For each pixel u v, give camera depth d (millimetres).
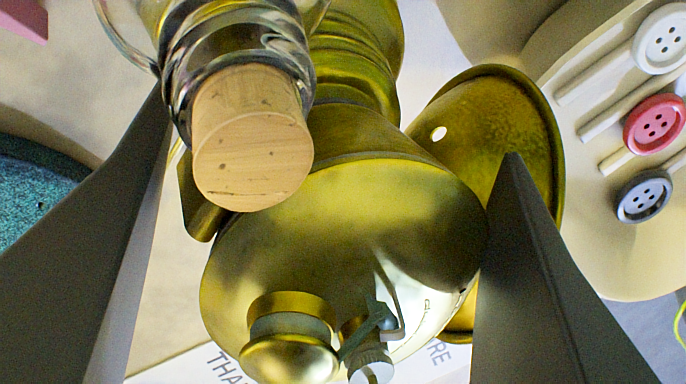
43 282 117
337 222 151
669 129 280
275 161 116
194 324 307
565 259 149
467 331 205
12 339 108
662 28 250
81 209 129
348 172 151
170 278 289
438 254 160
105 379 131
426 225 156
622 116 275
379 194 152
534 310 147
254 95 112
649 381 131
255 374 156
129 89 237
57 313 113
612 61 258
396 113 190
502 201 168
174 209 269
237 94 112
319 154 155
